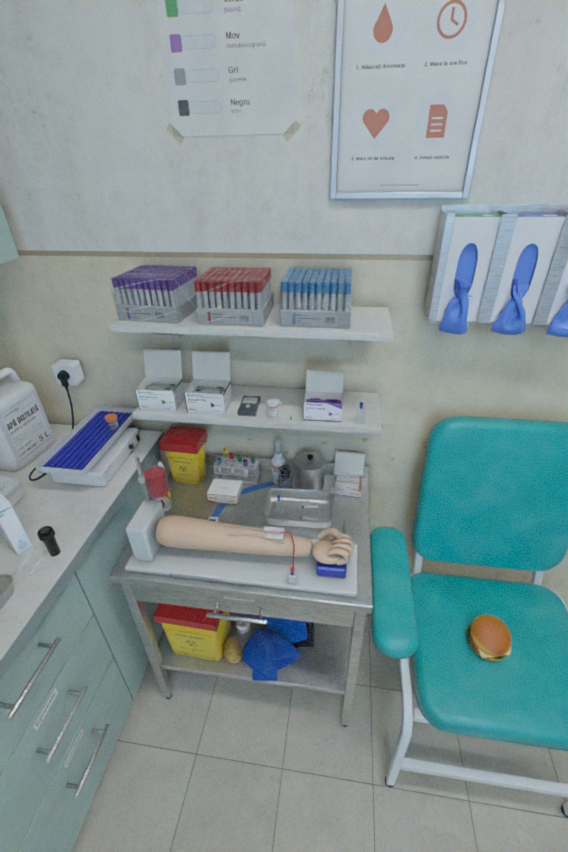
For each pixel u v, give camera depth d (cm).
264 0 84.7
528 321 104.1
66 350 137.4
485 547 133.3
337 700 155.4
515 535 129.6
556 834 123.9
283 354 126.9
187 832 125.5
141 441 143.7
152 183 106.3
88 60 94.3
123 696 139.0
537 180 94.5
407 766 124.4
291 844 123.0
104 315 128.5
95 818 128.5
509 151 92.4
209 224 109.6
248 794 132.8
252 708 153.6
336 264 110.5
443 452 122.2
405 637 97.8
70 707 110.1
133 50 92.2
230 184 103.9
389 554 118.2
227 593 110.3
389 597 106.7
